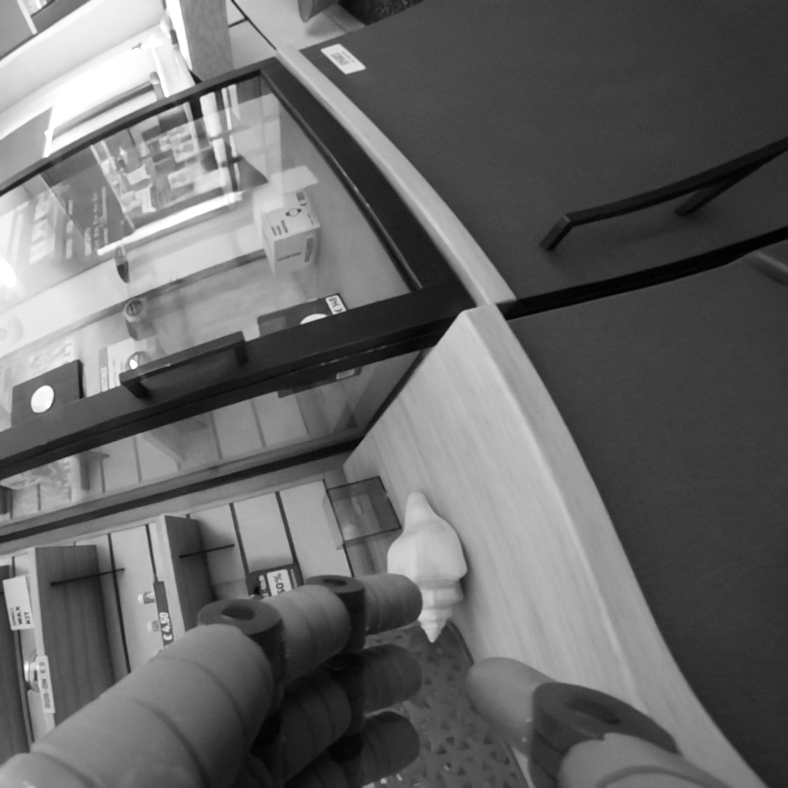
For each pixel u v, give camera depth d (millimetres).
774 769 100
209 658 67
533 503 149
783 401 124
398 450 310
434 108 275
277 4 1230
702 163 198
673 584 118
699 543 119
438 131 265
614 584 118
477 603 226
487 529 195
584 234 206
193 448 649
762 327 133
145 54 1515
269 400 637
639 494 130
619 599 116
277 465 589
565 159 226
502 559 185
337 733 99
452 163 251
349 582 124
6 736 543
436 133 265
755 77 207
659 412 136
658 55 231
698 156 200
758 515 116
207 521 616
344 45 344
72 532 701
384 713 133
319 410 608
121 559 638
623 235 198
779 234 182
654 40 236
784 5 217
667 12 240
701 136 204
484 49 285
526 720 85
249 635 80
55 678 442
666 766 56
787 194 181
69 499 689
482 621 223
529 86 256
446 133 262
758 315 135
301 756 87
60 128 1760
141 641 587
